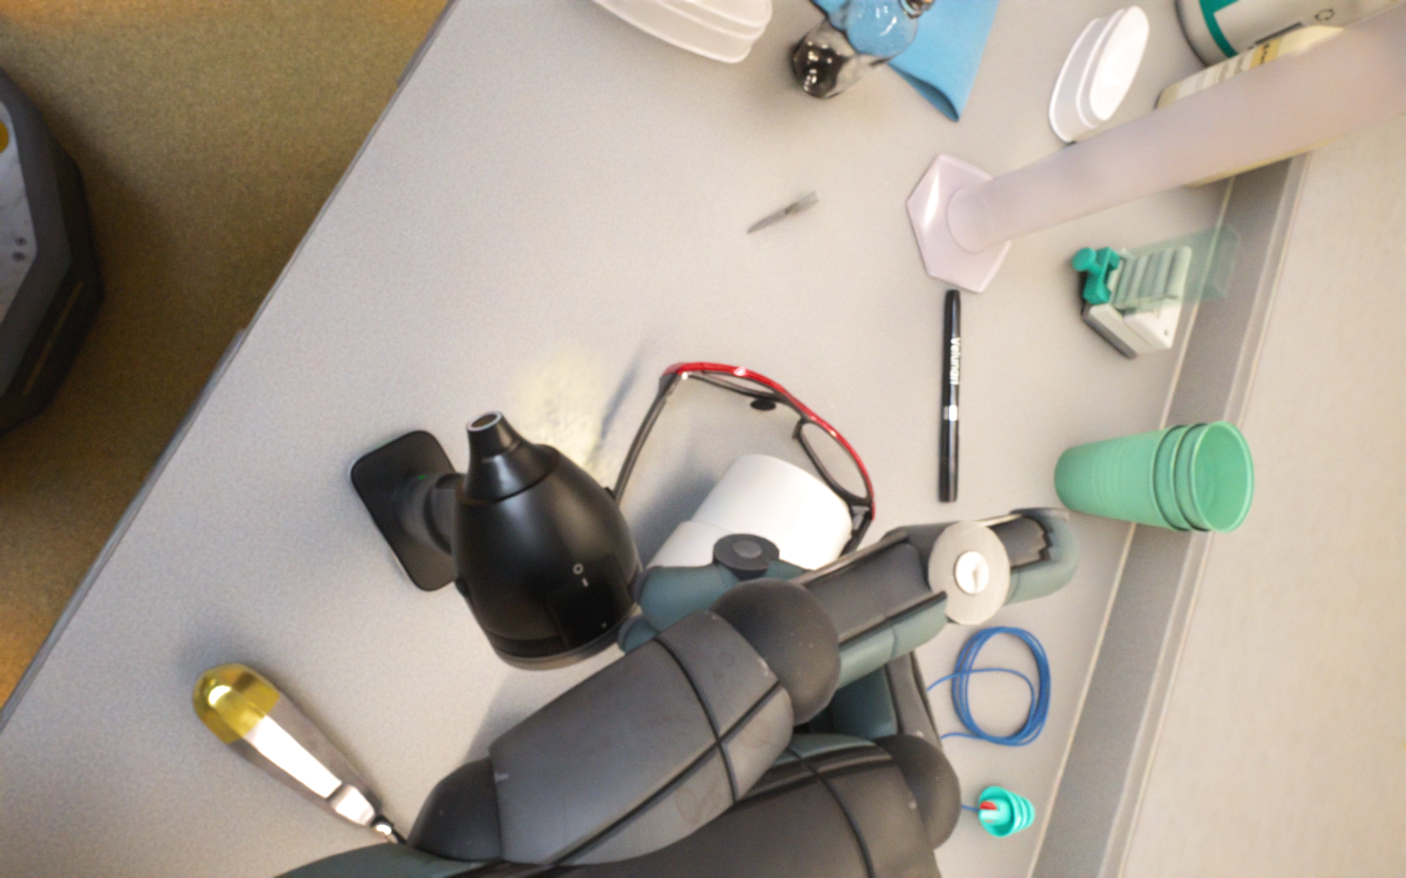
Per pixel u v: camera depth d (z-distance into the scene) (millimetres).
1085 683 582
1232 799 490
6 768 288
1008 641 545
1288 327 608
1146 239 633
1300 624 505
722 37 423
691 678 124
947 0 517
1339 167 637
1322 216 629
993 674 537
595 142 406
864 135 492
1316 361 578
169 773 312
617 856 108
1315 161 658
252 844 326
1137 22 585
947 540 150
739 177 447
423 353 363
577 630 203
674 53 429
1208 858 485
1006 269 552
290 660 334
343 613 344
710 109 439
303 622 337
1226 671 528
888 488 495
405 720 356
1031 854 552
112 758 304
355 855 110
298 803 334
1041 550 161
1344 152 640
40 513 992
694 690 122
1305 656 495
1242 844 474
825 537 377
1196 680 541
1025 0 569
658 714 118
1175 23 660
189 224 1076
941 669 514
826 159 478
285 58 1137
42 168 802
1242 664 522
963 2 519
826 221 476
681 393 427
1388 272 565
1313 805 456
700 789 114
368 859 108
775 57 461
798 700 132
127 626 307
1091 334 596
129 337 1041
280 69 1134
